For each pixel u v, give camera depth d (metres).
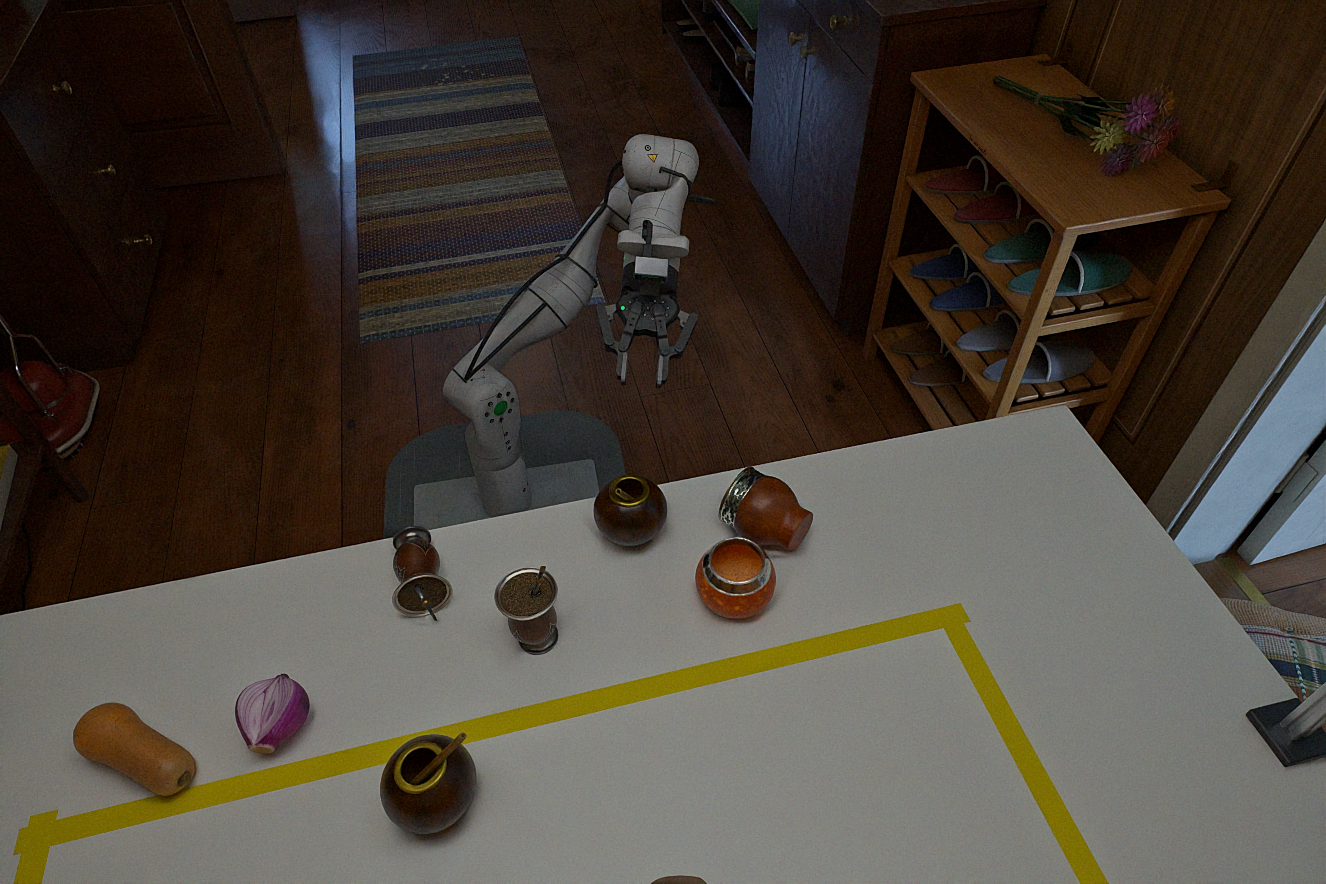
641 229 1.153
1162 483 1.781
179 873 0.853
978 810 0.882
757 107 2.665
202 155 2.955
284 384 2.346
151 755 0.883
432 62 3.645
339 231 2.830
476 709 0.962
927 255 2.147
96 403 2.306
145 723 0.958
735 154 3.124
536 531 1.126
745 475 1.078
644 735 0.940
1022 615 1.033
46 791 0.909
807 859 0.853
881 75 1.896
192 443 2.204
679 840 0.866
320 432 2.224
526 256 2.714
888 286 2.198
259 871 0.853
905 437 1.228
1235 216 1.510
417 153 3.146
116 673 0.999
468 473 1.730
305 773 0.917
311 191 2.994
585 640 1.018
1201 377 1.651
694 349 2.419
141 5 2.612
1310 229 1.380
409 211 2.893
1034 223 1.764
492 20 3.940
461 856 0.859
